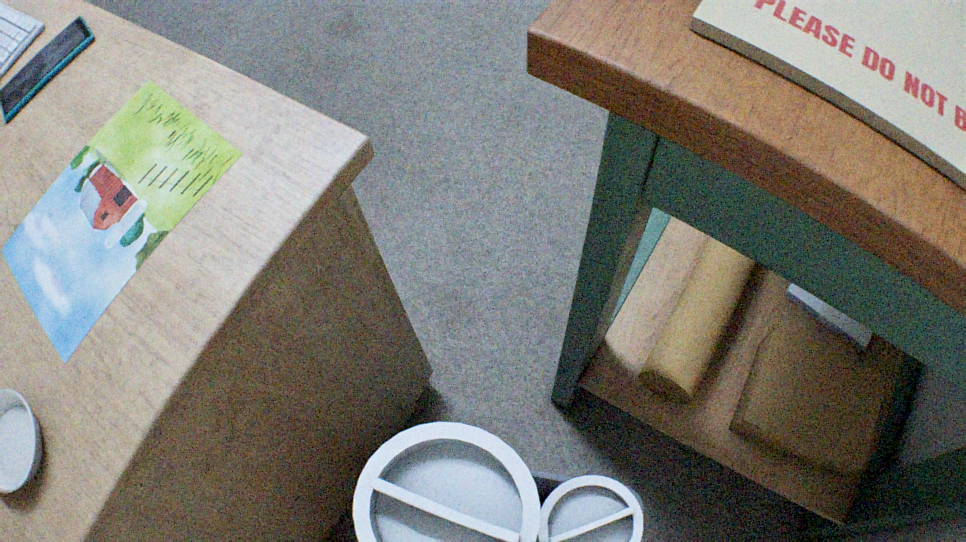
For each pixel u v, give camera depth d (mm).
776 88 298
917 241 263
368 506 190
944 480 596
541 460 1084
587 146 1375
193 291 428
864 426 810
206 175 473
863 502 801
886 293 367
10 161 498
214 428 504
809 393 839
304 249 515
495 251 1266
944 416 757
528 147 1375
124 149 491
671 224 1059
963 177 266
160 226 453
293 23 1591
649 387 922
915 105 283
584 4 324
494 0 1599
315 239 524
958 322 336
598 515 343
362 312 688
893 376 923
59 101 530
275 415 606
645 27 316
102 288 429
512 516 197
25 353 404
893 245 278
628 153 423
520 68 1481
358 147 480
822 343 956
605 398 936
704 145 312
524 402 1131
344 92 1463
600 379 944
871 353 944
